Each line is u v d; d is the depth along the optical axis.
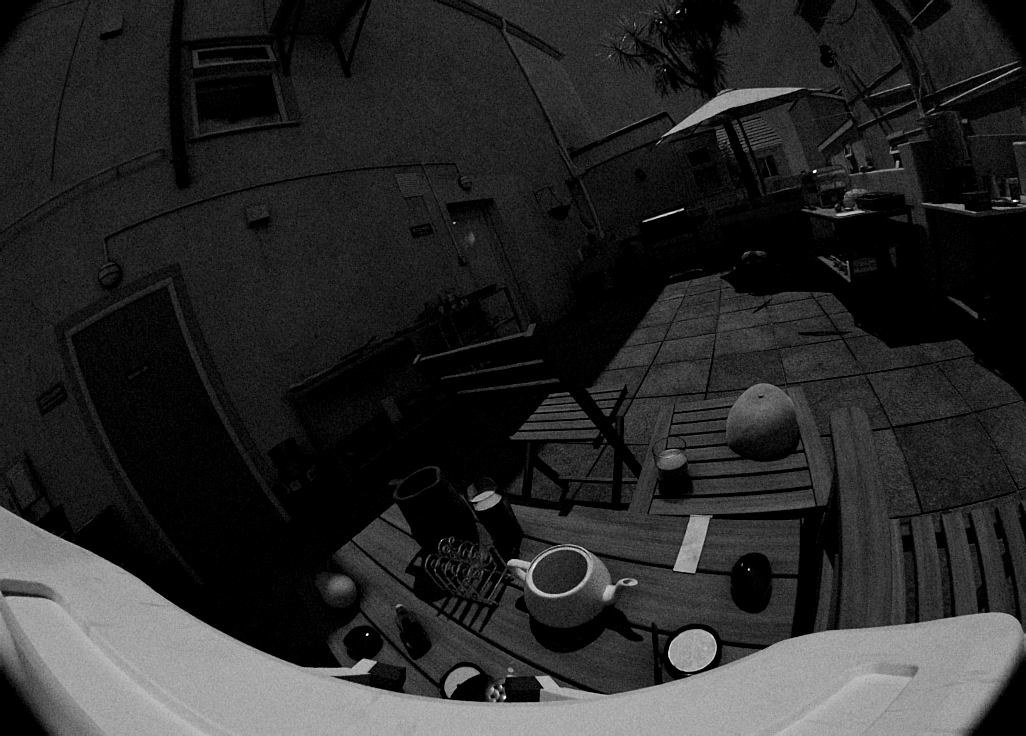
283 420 2.159
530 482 1.215
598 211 6.476
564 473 1.579
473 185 4.045
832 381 1.163
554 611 0.345
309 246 2.442
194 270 1.701
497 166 4.483
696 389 1.759
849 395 1.015
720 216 3.750
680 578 0.365
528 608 0.379
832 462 0.815
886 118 2.752
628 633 0.320
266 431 2.044
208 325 1.784
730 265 4.189
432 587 0.520
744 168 4.411
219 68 1.570
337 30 2.392
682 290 3.938
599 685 0.263
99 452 1.009
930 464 0.473
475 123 4.242
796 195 3.124
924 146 0.571
